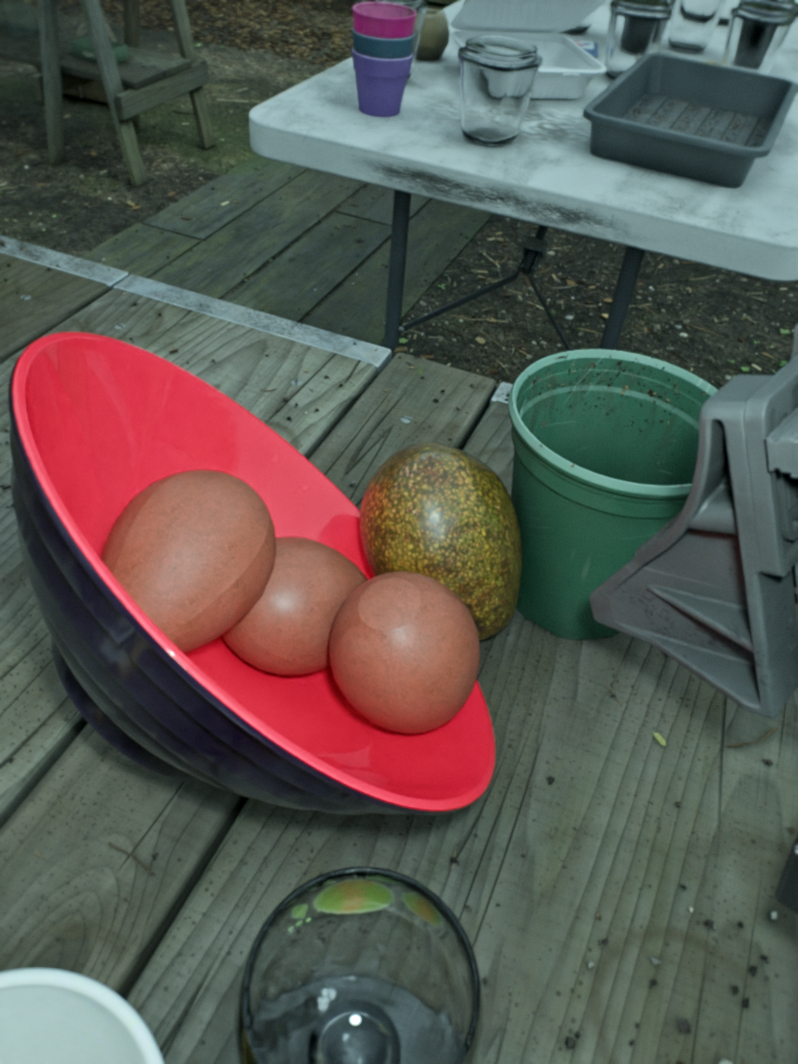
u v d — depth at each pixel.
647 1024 0.291
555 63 1.366
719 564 0.252
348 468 0.499
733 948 0.312
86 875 0.313
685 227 0.969
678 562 0.264
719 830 0.346
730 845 0.342
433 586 0.313
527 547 0.389
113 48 2.617
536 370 0.385
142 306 0.617
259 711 0.338
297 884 0.317
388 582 0.310
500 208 1.042
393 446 0.518
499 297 2.348
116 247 2.387
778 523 0.211
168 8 4.380
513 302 2.333
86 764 0.346
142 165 2.691
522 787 0.354
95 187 2.664
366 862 0.325
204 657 0.336
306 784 0.233
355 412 0.541
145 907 0.307
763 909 0.323
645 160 1.070
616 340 1.191
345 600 0.327
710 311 2.382
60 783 0.339
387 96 1.124
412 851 0.330
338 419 0.544
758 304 2.437
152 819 0.331
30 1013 0.213
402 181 1.070
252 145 1.135
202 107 2.907
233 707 0.211
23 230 2.415
